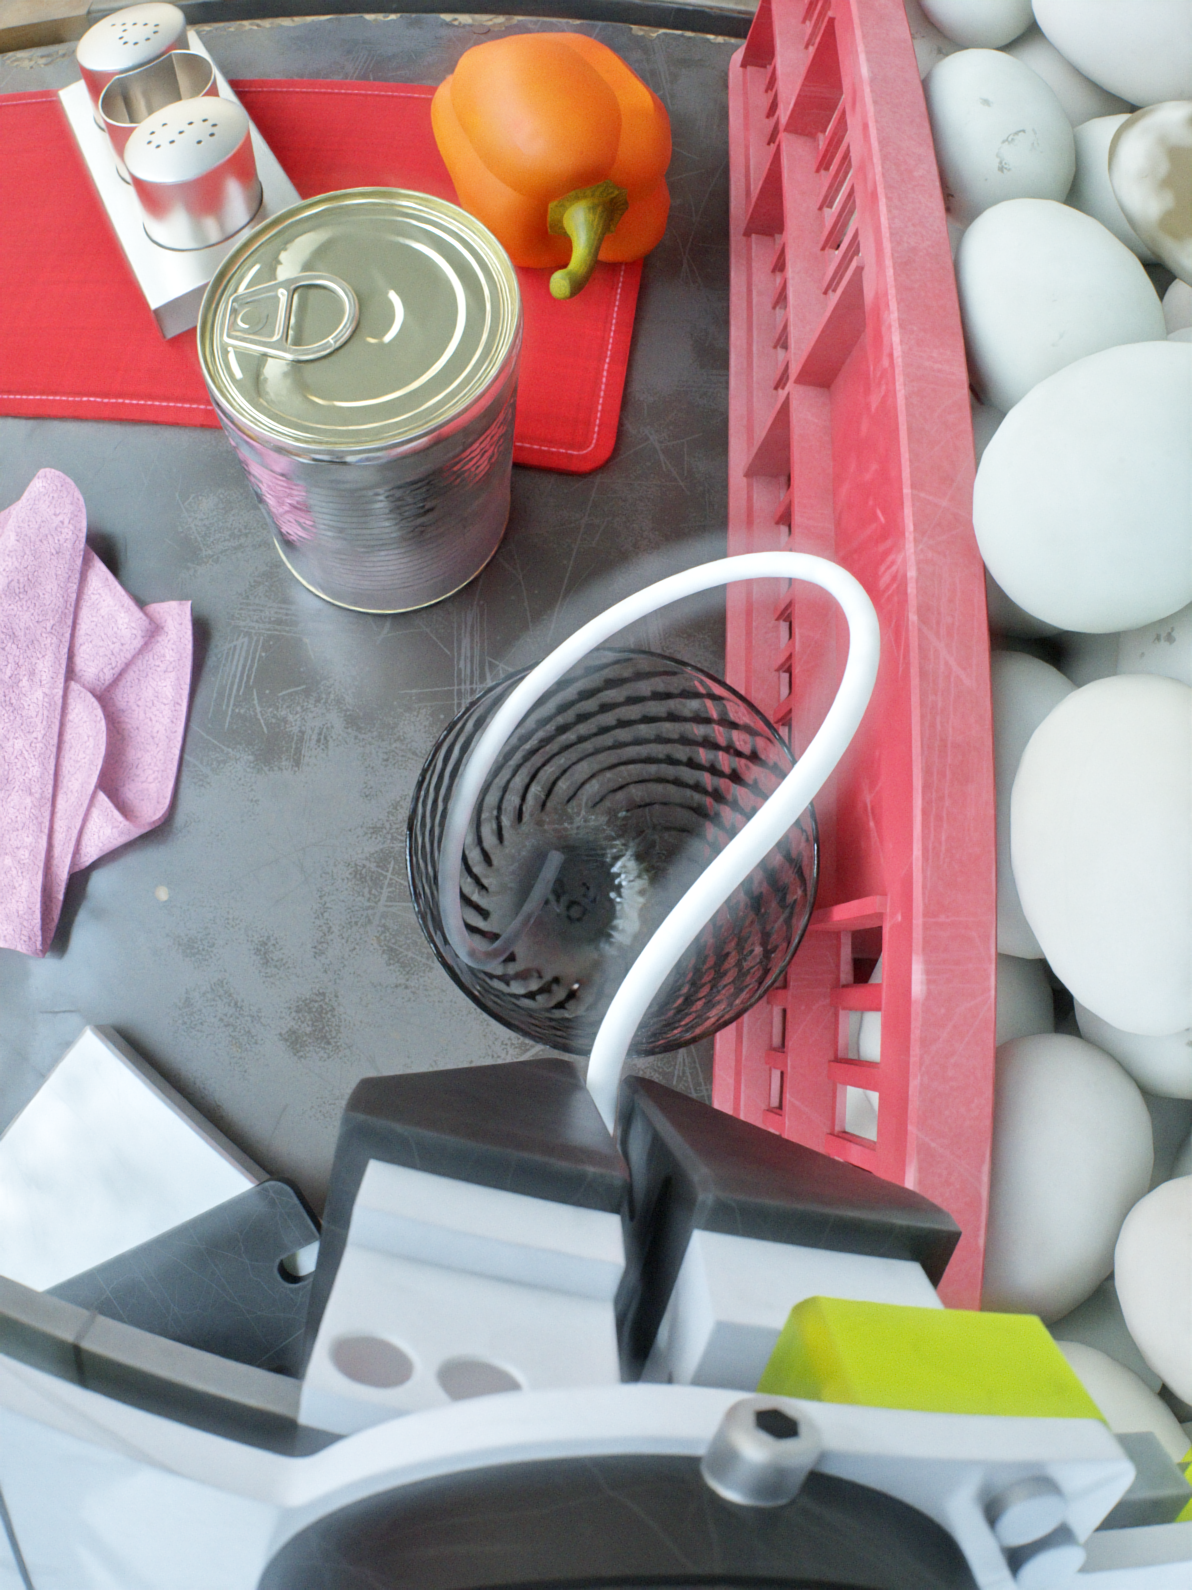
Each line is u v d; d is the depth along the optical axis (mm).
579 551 325
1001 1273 170
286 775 299
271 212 309
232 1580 54
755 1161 105
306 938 292
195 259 301
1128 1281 151
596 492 330
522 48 275
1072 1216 164
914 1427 58
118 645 287
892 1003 178
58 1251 247
